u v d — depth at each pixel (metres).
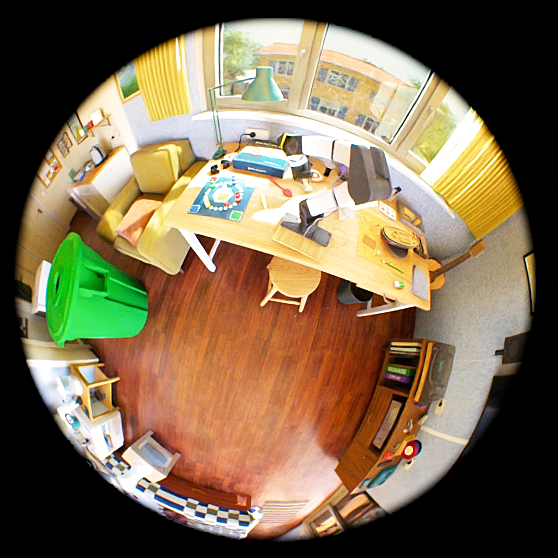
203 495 0.436
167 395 0.976
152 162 0.696
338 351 1.236
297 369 1.172
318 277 0.910
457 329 0.713
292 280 0.894
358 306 1.358
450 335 0.774
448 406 0.441
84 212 1.355
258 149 0.692
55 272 0.319
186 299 1.235
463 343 0.596
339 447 0.941
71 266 0.371
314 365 1.190
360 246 0.642
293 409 1.068
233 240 0.599
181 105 0.460
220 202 0.635
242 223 0.618
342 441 0.967
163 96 0.343
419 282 0.631
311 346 1.232
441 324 0.926
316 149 0.319
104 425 0.448
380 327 1.323
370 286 0.612
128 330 0.917
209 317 1.219
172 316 1.182
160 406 0.925
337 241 0.638
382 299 1.402
